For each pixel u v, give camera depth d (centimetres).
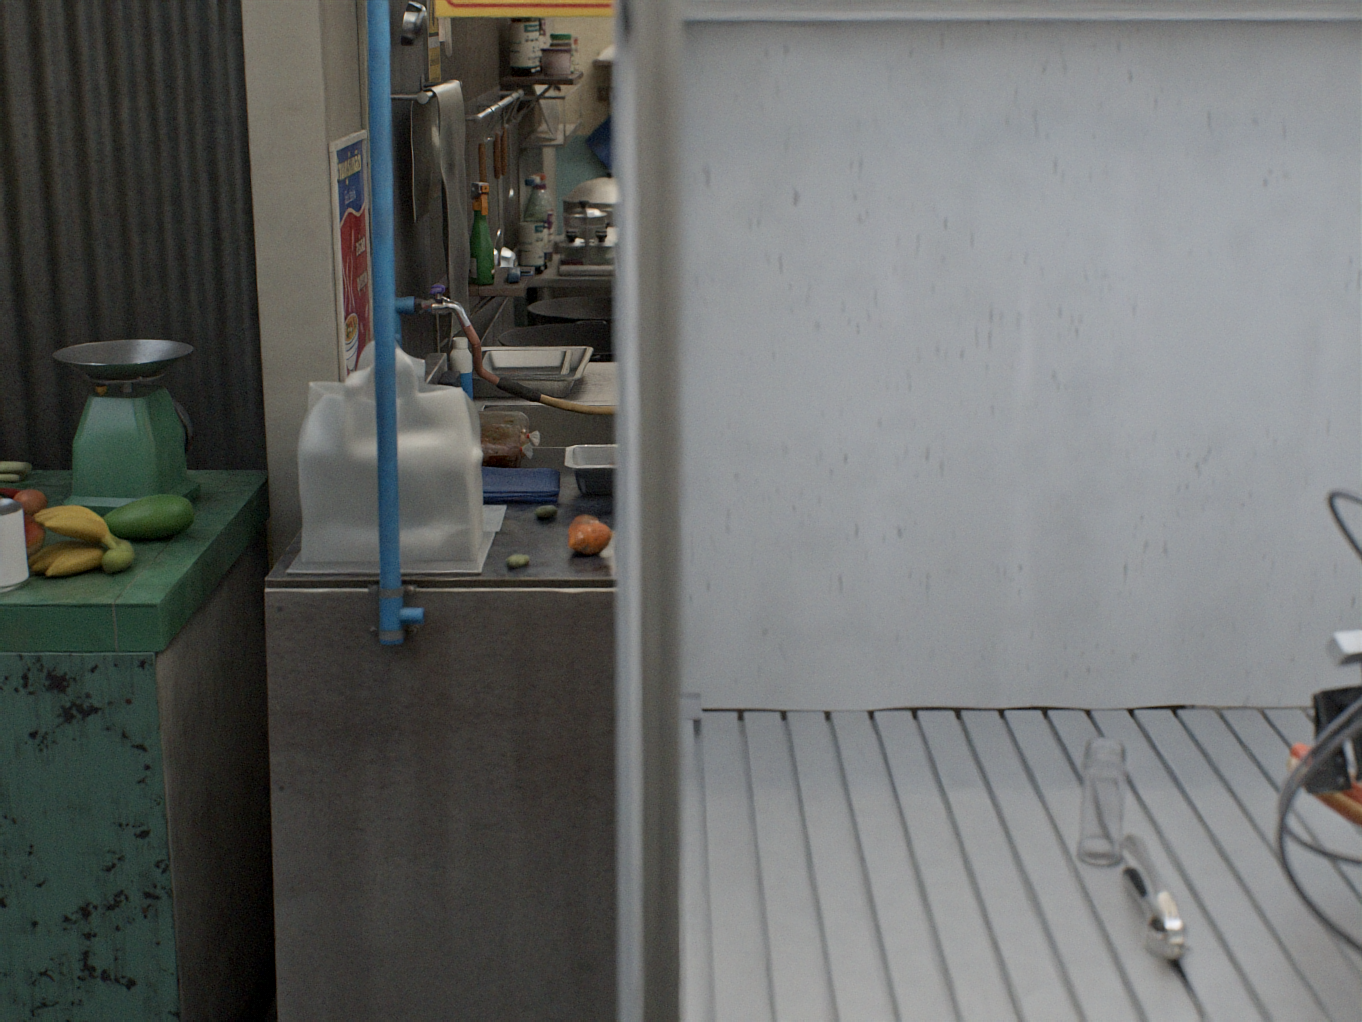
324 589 258.4
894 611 241.6
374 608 258.6
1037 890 195.0
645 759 131.0
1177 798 217.2
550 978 265.7
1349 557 241.0
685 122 226.0
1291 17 220.1
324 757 261.4
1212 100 226.5
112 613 259.1
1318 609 242.5
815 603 240.2
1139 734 236.0
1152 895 193.9
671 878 133.3
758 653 242.5
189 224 406.2
